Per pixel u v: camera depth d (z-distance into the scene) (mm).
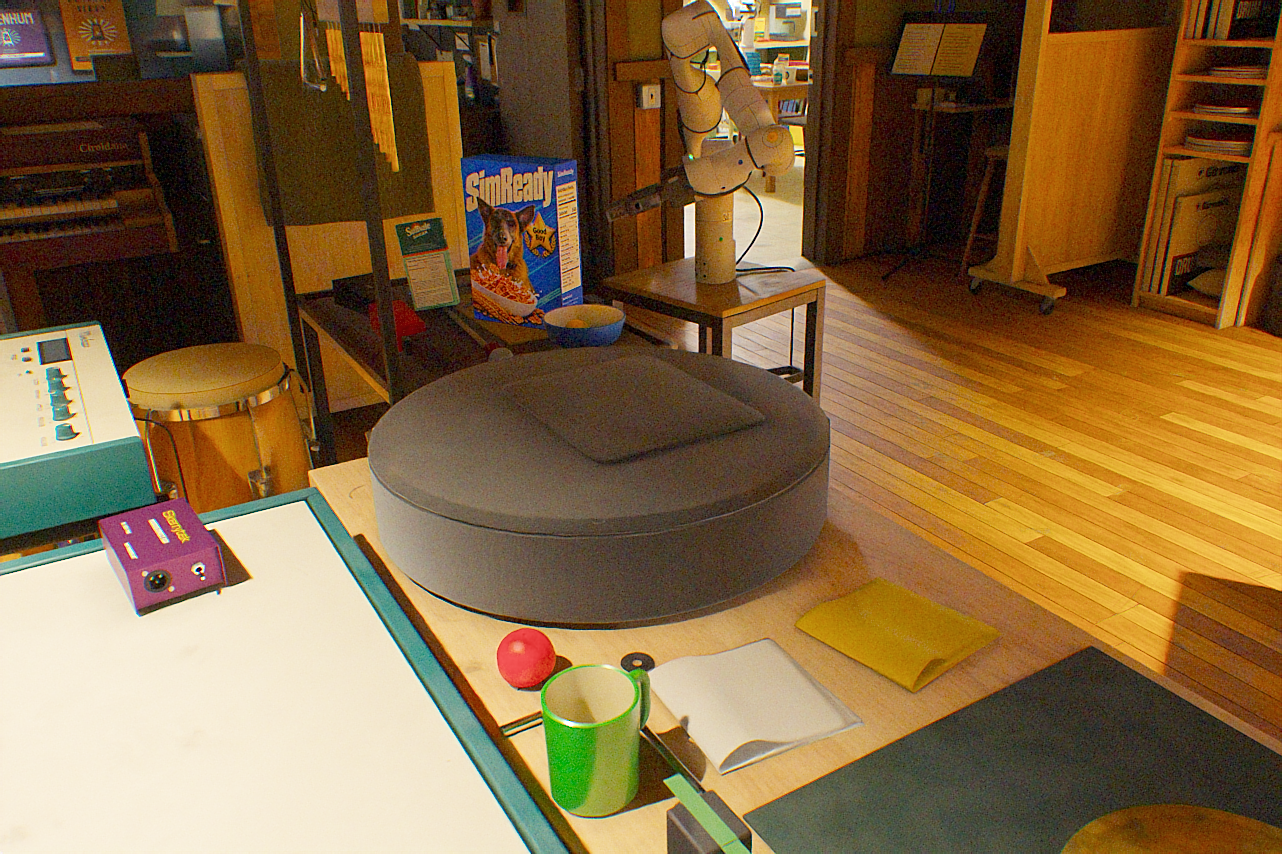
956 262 5363
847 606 1076
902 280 5214
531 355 1487
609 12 4404
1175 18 4694
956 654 1006
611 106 4555
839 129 5263
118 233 3121
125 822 715
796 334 4440
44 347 1496
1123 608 2457
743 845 650
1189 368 3958
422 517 1080
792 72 7300
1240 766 858
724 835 657
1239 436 3363
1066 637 1038
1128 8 5120
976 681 976
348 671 869
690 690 942
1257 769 854
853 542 1223
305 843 694
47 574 1027
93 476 1157
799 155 7994
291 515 1133
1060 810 817
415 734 794
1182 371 3929
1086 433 3410
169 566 963
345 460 3328
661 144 4770
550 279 1888
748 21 7813
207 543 978
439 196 3300
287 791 740
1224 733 896
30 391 1332
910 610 1081
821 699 949
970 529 2827
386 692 842
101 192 3345
